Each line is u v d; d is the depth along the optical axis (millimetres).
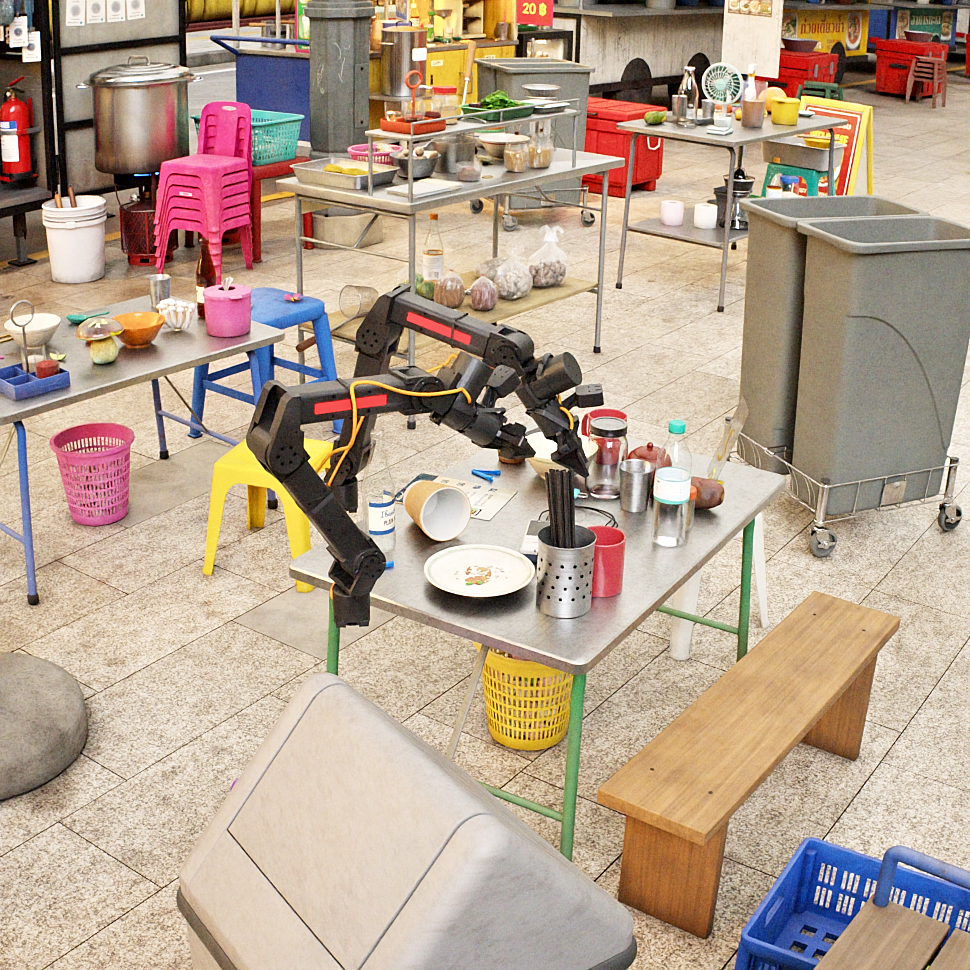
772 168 6673
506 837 1164
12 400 3052
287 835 1296
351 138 6441
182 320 3535
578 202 7129
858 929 1640
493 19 8768
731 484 2703
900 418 3495
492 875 1157
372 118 7871
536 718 2677
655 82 11062
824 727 2719
